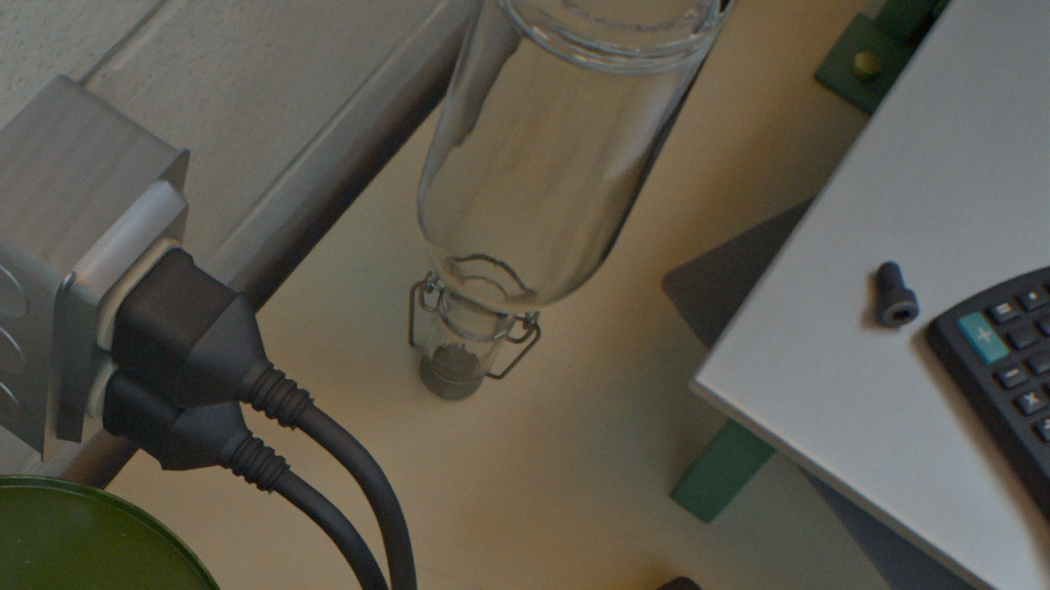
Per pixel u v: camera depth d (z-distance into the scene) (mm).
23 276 433
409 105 825
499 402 711
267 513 684
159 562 488
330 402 704
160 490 683
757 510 703
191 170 598
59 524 490
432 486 694
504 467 700
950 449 584
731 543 696
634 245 747
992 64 652
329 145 742
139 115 520
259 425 698
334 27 636
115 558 488
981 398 583
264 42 577
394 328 720
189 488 685
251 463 487
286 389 450
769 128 778
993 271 614
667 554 692
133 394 483
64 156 439
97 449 730
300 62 627
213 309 448
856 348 596
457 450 701
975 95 645
